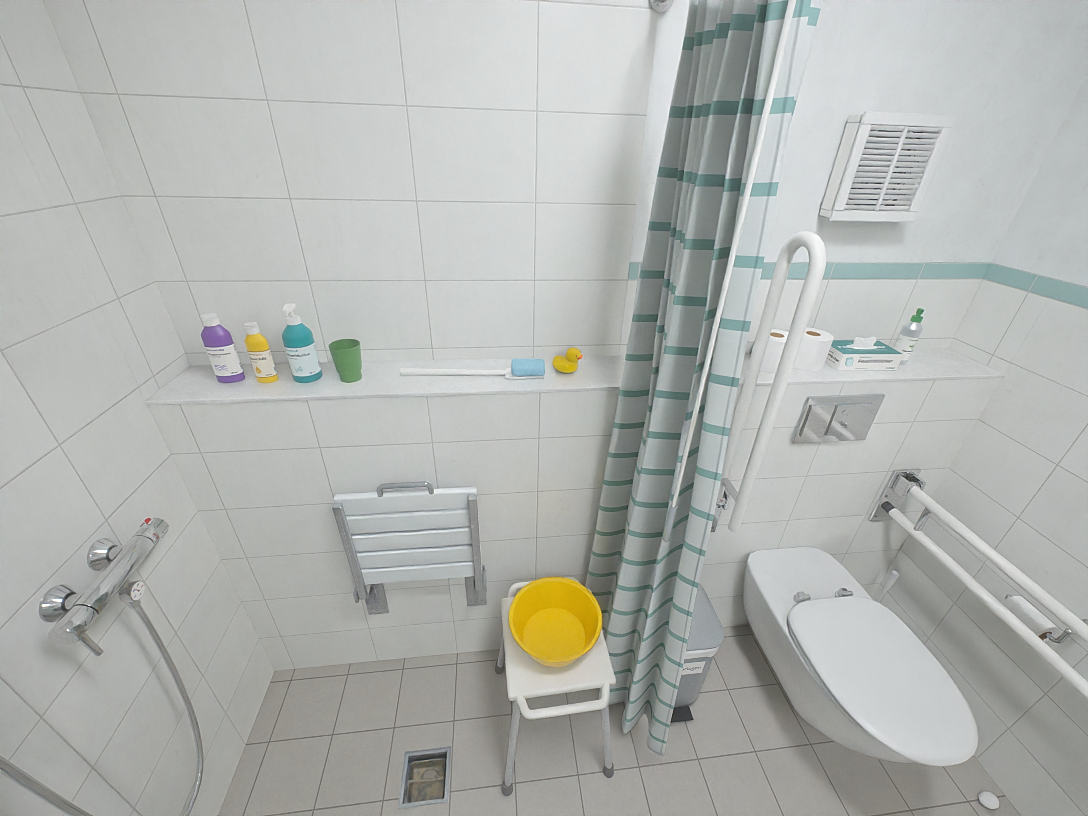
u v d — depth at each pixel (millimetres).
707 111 746
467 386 1236
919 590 1716
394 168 1110
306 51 981
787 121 612
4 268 807
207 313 1145
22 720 810
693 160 788
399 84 1029
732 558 1698
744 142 667
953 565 1405
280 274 1201
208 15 935
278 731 1540
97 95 977
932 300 1474
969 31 1116
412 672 1721
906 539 1763
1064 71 1186
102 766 967
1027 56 1158
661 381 937
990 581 1467
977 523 1500
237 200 1105
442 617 1671
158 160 1047
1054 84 1199
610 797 1412
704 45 737
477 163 1126
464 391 1212
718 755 1518
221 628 1396
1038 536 1332
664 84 1096
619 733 1565
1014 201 1348
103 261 1015
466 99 1058
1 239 803
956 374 1394
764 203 659
